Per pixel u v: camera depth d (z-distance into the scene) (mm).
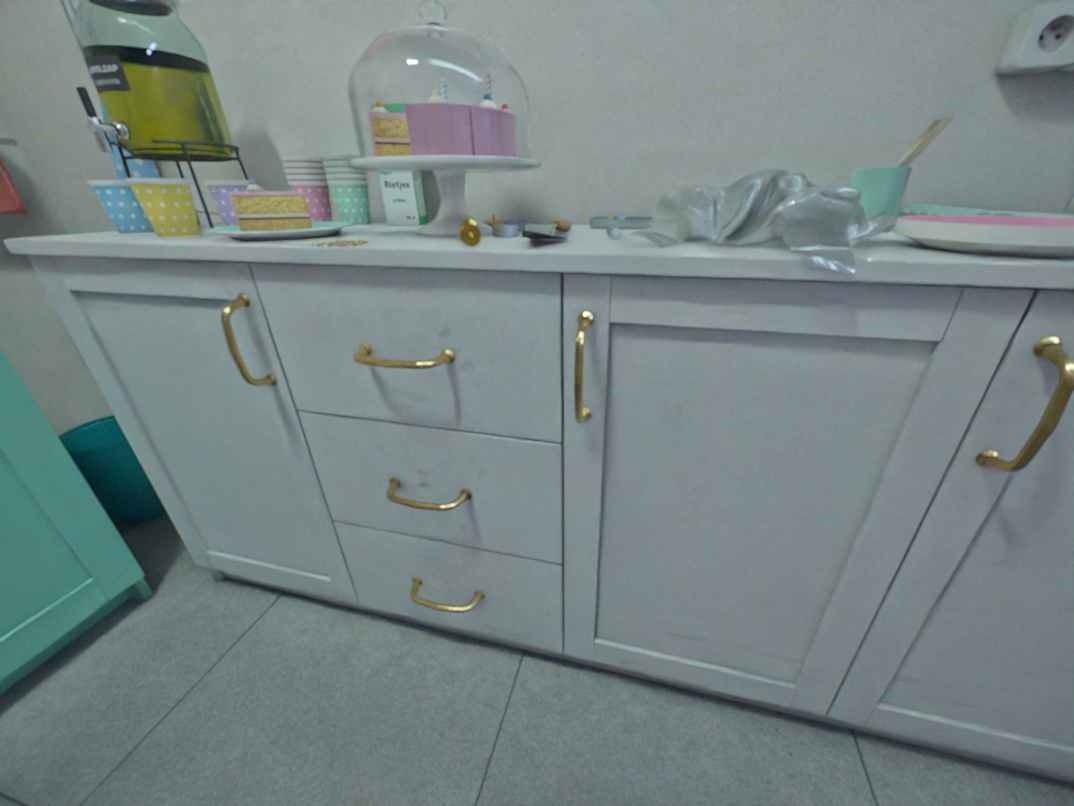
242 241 591
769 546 579
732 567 610
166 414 774
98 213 1108
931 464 469
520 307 506
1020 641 548
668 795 655
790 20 631
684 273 434
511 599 753
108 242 604
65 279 674
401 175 796
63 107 996
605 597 703
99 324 712
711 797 652
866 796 651
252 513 846
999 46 592
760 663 682
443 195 640
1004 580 517
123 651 870
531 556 691
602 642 748
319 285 562
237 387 698
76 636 897
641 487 588
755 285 433
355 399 635
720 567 616
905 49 615
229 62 857
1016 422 430
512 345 531
